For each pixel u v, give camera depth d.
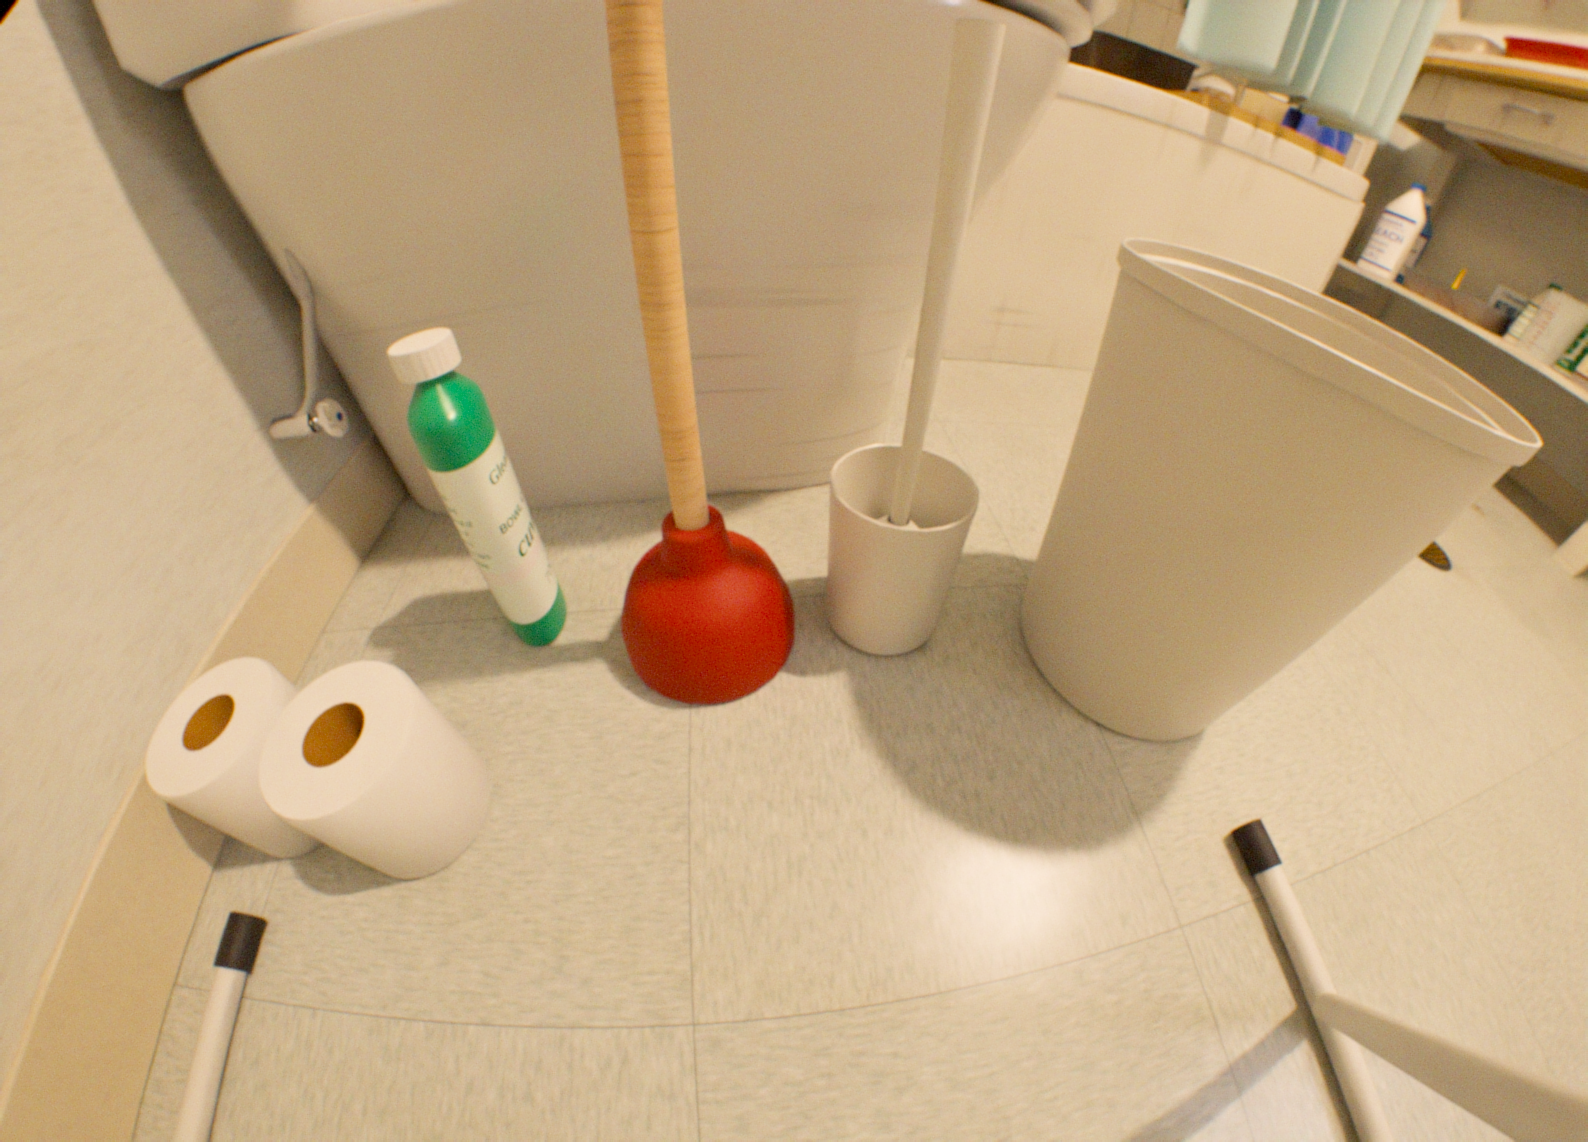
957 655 0.412
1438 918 0.262
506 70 0.198
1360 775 0.345
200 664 0.262
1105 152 0.567
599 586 0.442
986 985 0.260
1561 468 0.788
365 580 0.435
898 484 0.334
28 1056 0.103
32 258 0.125
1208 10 0.433
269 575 0.328
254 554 0.318
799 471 0.524
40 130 0.106
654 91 0.150
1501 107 0.515
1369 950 0.254
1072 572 0.333
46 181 0.119
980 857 0.309
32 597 0.151
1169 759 0.356
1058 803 0.333
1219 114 0.513
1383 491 0.166
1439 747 0.362
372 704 0.241
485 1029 0.225
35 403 0.144
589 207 0.284
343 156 0.211
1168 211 0.629
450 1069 0.209
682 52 0.210
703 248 0.326
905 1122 0.214
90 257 0.157
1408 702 0.397
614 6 0.124
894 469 0.382
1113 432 0.263
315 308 0.292
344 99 0.184
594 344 0.380
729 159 0.271
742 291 0.362
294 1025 0.204
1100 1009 0.249
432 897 0.267
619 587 0.442
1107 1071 0.227
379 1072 0.200
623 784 0.329
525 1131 0.196
